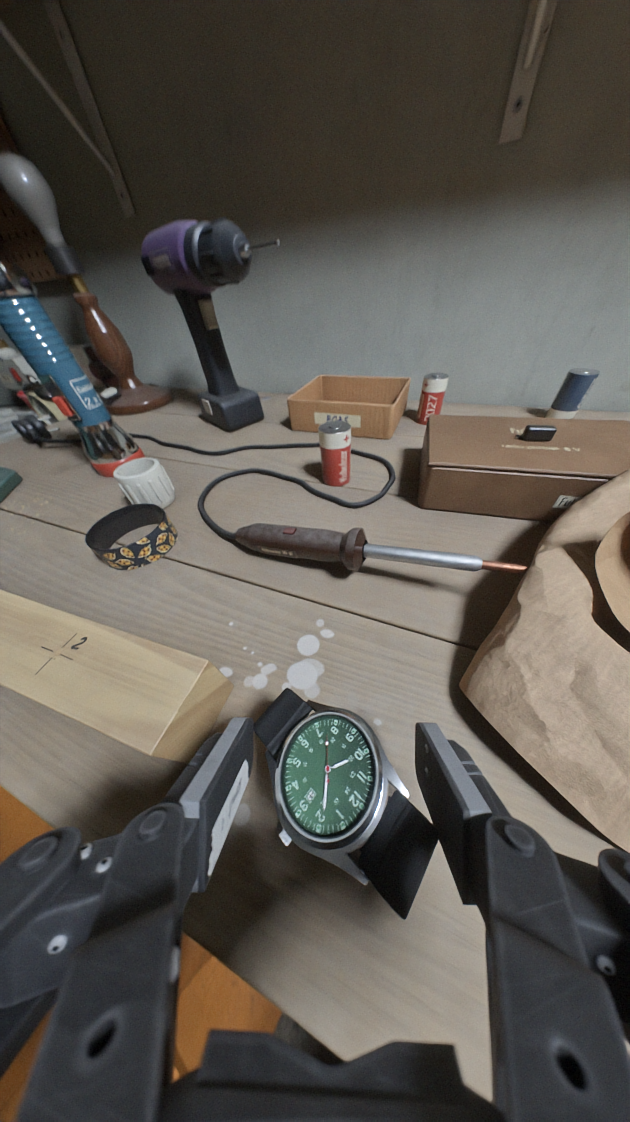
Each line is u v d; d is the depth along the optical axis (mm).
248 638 178
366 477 309
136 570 227
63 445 428
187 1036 531
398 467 320
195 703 125
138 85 342
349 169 330
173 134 361
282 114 320
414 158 309
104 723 112
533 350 385
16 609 156
